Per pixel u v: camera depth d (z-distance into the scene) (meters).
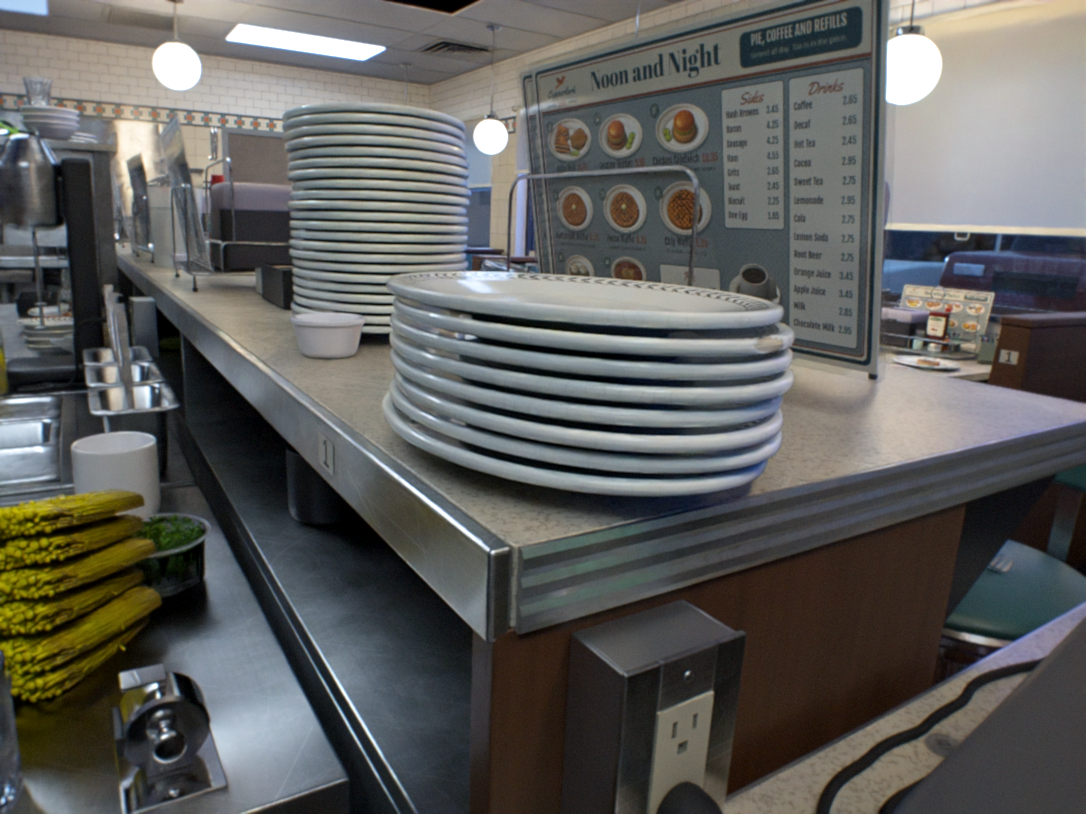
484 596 0.327
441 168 0.826
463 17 5.313
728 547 0.397
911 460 0.483
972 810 0.217
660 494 0.345
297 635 0.671
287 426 0.612
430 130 0.830
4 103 6.048
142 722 0.438
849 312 0.544
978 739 0.240
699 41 0.597
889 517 0.477
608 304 0.491
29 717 0.505
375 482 0.437
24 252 5.846
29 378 1.463
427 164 0.808
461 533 0.342
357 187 0.793
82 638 0.546
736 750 0.449
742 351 0.336
